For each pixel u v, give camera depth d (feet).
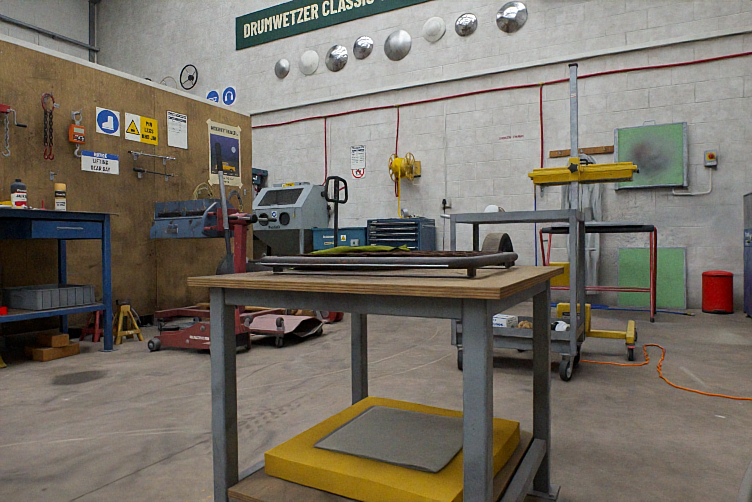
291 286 3.013
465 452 2.615
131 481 4.574
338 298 2.992
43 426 5.978
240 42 24.468
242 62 24.488
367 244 19.385
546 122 17.798
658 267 16.054
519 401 6.822
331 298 3.015
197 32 25.932
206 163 15.222
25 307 9.469
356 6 21.338
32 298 9.359
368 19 21.128
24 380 8.058
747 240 13.432
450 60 19.444
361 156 21.374
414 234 18.342
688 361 8.896
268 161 23.801
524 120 18.154
